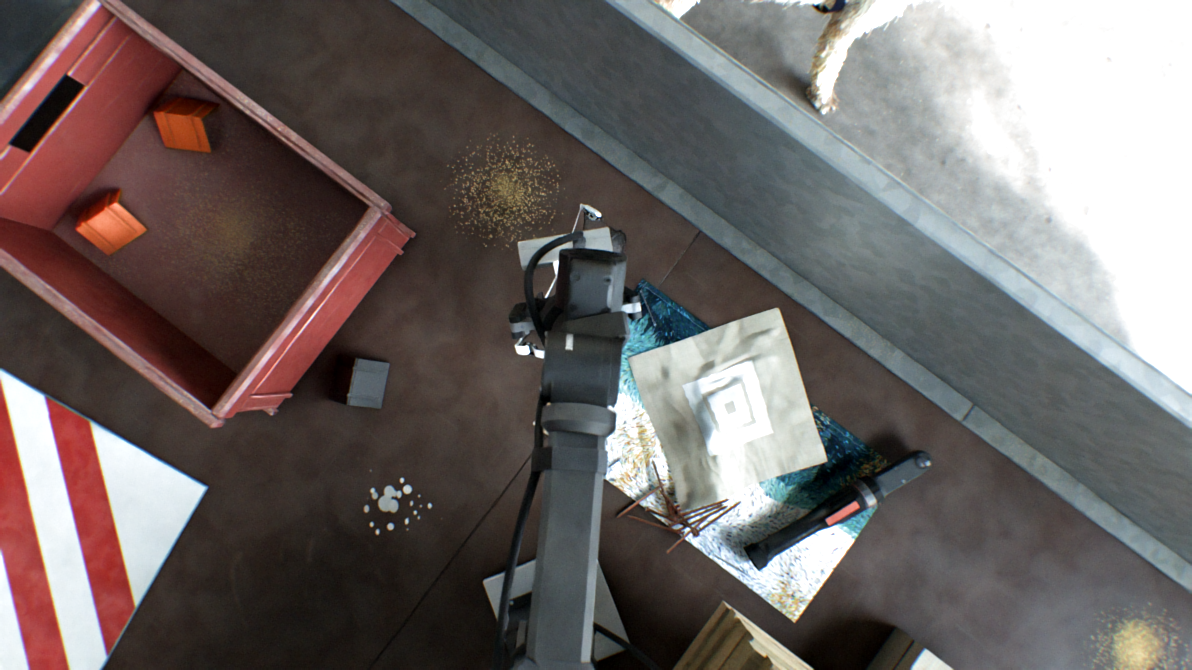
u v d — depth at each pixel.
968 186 1.559
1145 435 0.644
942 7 1.583
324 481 0.867
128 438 0.869
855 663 0.855
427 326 0.878
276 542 0.862
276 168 0.878
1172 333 1.540
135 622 0.856
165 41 0.724
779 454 0.867
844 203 0.636
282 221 0.874
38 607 0.854
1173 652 0.856
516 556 0.495
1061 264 1.549
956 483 0.868
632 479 0.866
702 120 0.679
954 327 0.713
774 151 0.637
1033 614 0.859
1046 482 0.864
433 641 0.856
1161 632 0.858
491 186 0.888
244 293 0.869
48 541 0.859
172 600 0.858
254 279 0.870
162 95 0.883
